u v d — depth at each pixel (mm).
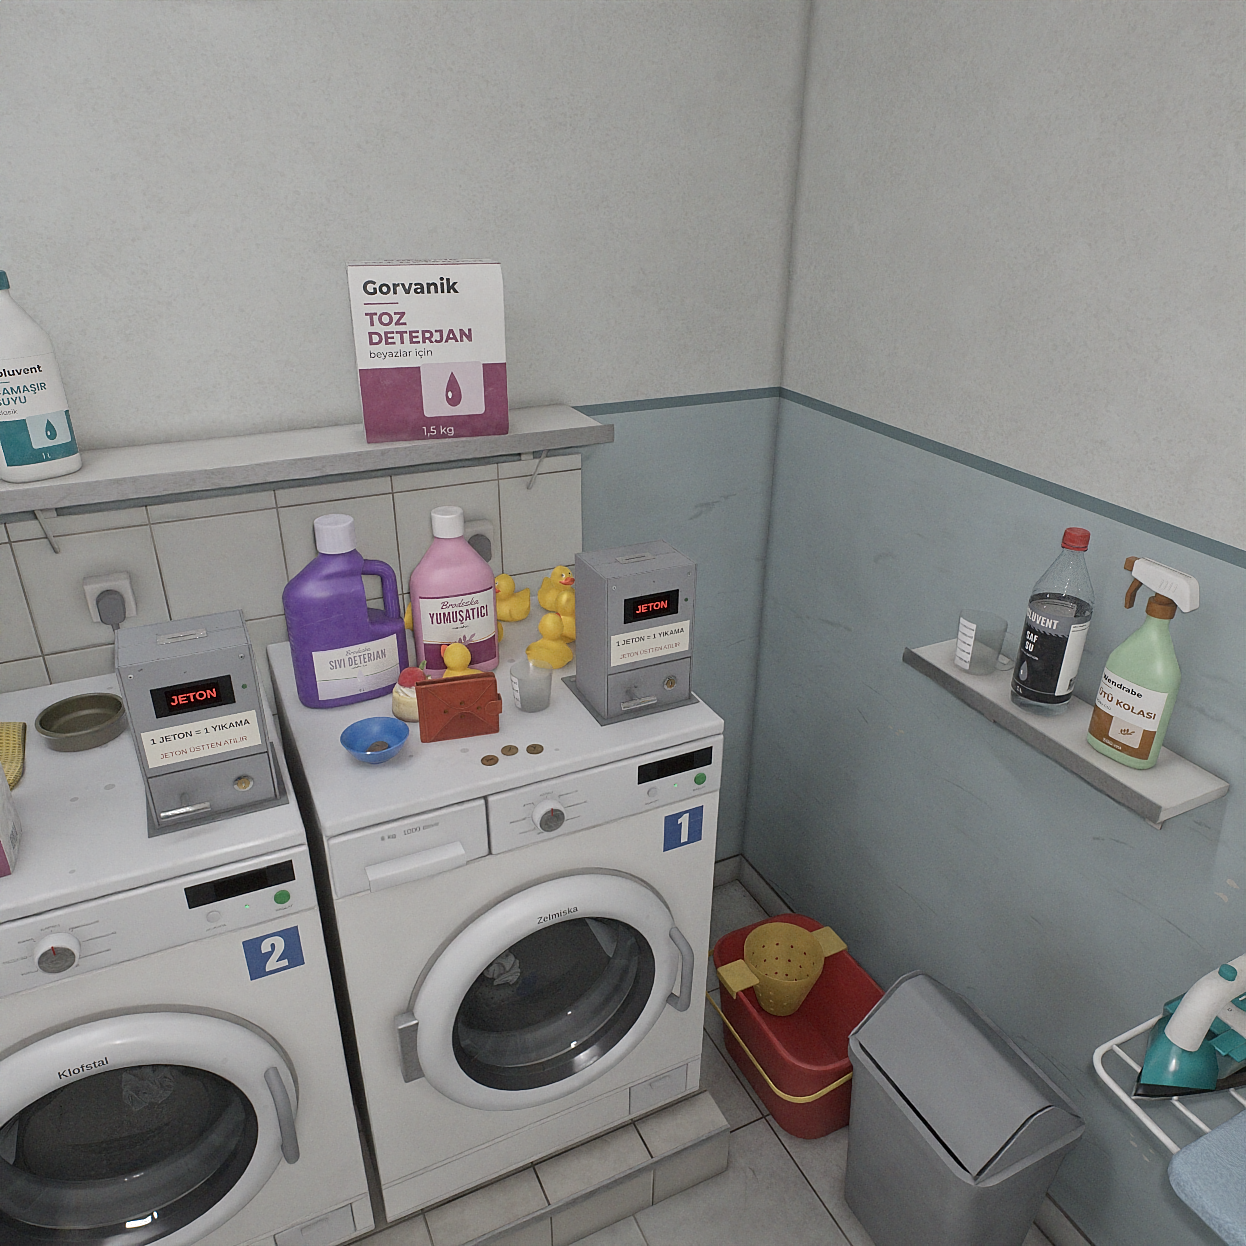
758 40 1680
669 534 2023
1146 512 1285
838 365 1812
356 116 1453
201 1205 1336
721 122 1711
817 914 2248
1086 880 1495
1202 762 1277
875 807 1964
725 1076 2012
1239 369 1138
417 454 1481
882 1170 1611
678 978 1650
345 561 1390
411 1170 1547
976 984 1778
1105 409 1313
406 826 1263
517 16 1495
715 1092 1977
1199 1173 905
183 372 1490
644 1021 1584
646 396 1867
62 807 1230
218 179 1407
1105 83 1223
